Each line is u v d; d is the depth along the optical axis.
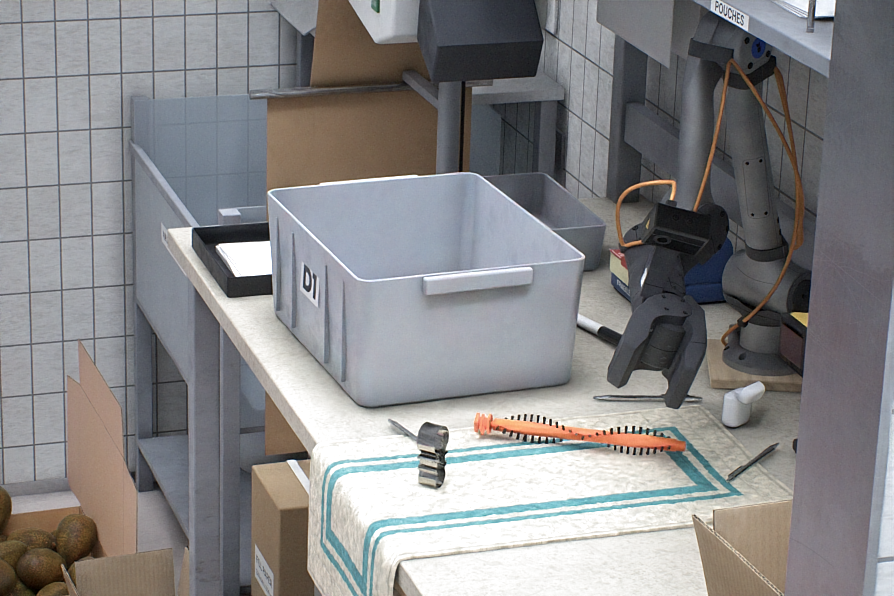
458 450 2.942
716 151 3.634
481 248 3.404
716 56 2.961
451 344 3.067
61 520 4.519
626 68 3.788
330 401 3.080
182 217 4.335
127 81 4.715
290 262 3.246
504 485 2.853
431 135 4.060
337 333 3.099
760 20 2.632
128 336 4.888
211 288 3.446
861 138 1.594
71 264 4.801
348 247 3.379
